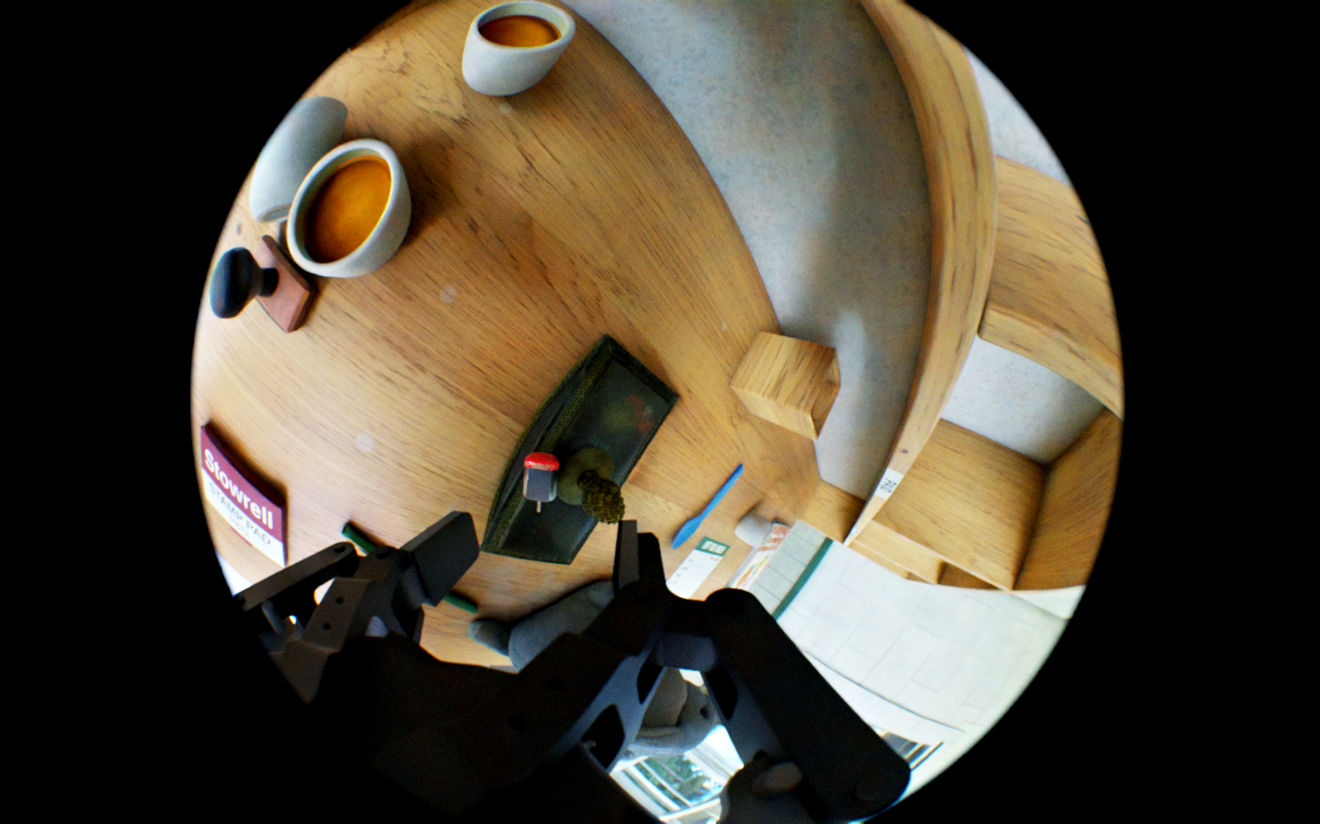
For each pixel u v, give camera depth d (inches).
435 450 5.60
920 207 4.06
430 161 3.28
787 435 18.89
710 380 11.32
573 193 5.76
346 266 2.06
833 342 11.80
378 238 2.30
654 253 7.86
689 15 2.26
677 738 4.39
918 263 5.48
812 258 8.67
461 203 4.25
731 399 12.72
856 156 4.27
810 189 6.25
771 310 12.72
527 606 8.88
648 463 10.56
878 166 4.06
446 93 2.45
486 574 7.36
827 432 20.54
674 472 11.76
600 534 10.17
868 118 3.03
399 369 4.57
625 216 6.86
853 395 14.00
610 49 3.90
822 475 31.47
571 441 6.47
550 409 6.72
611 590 10.09
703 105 5.38
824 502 31.21
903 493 9.17
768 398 10.64
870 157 4.00
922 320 6.91
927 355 2.27
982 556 4.96
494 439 6.61
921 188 3.58
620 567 2.50
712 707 6.74
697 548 15.74
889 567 21.70
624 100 5.18
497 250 5.23
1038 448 3.96
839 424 18.01
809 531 40.98
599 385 6.49
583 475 6.66
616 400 6.92
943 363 2.10
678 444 11.32
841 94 2.89
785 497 24.19
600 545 10.37
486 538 5.82
